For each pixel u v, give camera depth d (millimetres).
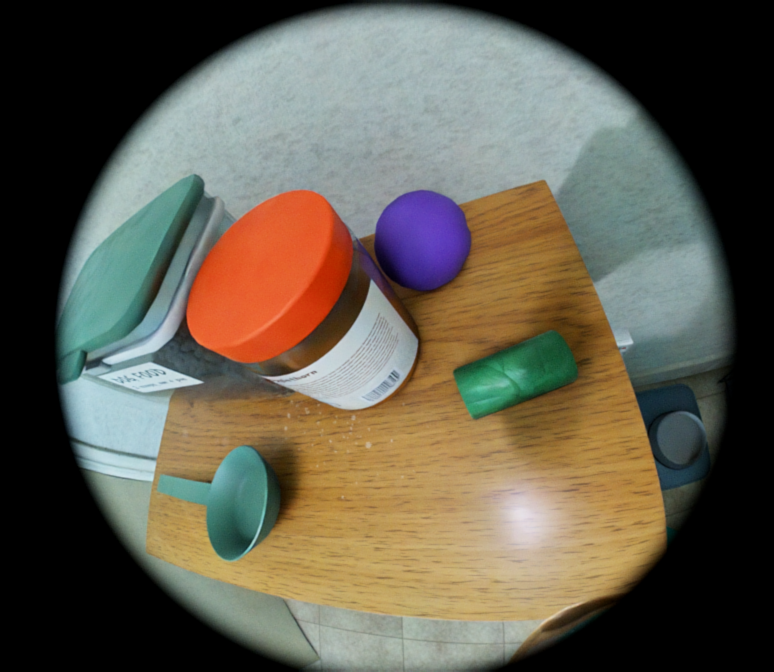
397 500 175
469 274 222
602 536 129
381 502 178
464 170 249
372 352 154
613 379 157
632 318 491
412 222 174
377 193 268
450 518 160
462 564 148
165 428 288
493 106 200
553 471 151
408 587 152
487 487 160
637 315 482
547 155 234
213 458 245
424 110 203
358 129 214
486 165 244
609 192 265
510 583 136
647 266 364
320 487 197
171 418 290
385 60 172
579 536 133
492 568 142
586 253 344
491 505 155
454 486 166
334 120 207
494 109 202
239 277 128
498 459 164
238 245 141
